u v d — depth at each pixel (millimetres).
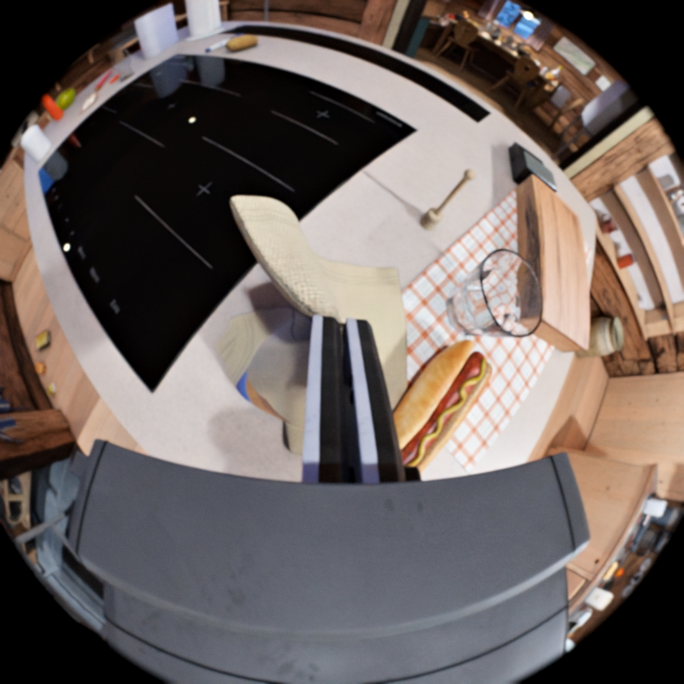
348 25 697
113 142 251
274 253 107
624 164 452
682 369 628
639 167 373
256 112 291
